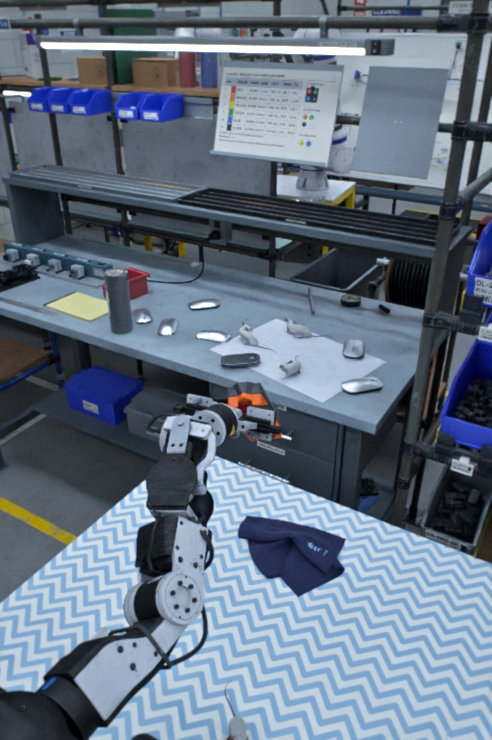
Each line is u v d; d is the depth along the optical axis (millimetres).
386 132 1831
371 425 1482
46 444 2911
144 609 684
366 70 4238
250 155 2048
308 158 1969
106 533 1380
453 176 1153
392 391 1604
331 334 1895
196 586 698
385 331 1912
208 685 1063
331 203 3434
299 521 1411
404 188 4872
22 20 2000
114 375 2816
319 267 2911
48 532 2409
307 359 1756
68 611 1197
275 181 2446
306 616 1186
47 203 2655
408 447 1470
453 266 1807
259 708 1027
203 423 817
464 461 1412
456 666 1092
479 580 1259
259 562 1301
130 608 704
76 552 1331
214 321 1979
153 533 724
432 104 1751
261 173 2492
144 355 1805
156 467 765
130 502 1469
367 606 1205
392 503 2285
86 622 1175
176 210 2077
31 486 2649
